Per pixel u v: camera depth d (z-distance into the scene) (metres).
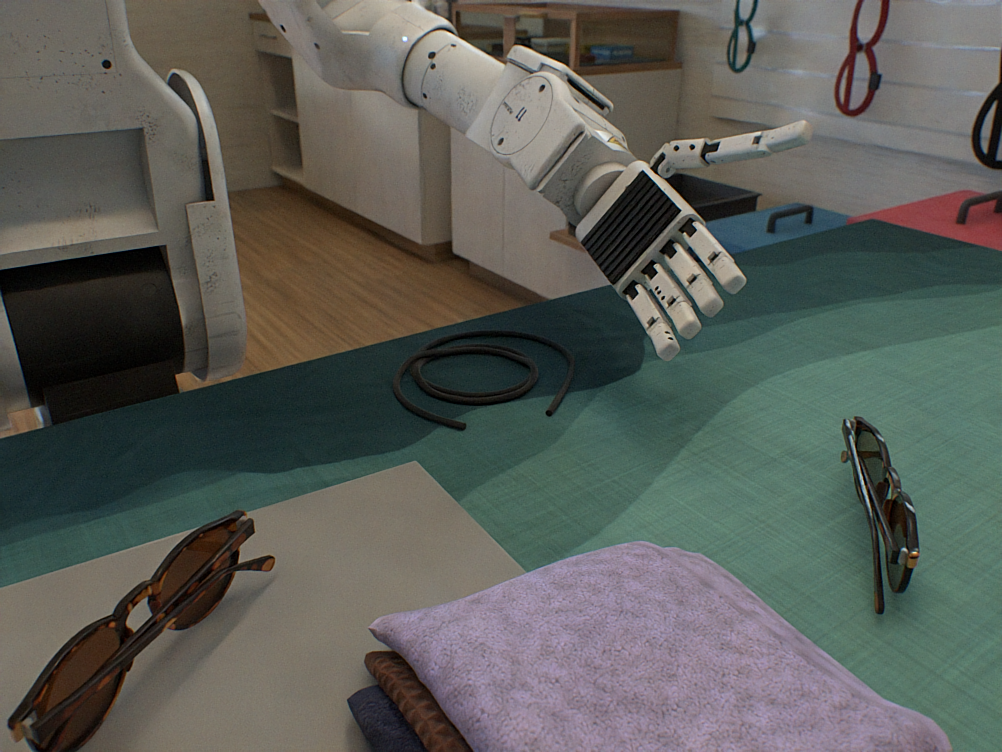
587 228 0.648
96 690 0.329
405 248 3.663
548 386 0.659
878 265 0.944
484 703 0.309
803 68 2.355
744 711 0.320
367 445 0.574
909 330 0.772
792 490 0.531
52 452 0.561
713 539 0.484
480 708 0.308
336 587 0.436
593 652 0.341
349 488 0.519
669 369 0.690
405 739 0.328
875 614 0.429
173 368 0.683
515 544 0.477
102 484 0.527
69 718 0.324
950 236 1.565
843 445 0.582
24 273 0.612
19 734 0.304
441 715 0.326
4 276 0.606
